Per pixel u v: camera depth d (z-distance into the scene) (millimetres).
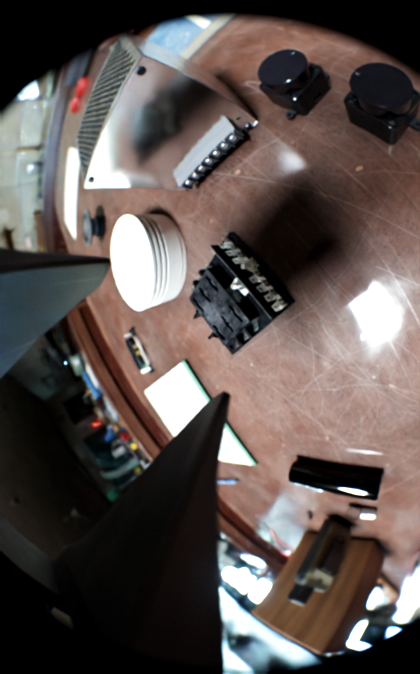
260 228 146
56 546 1222
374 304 117
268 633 1800
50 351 4346
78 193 369
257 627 2071
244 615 2690
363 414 152
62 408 6520
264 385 216
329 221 113
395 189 75
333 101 62
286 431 224
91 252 415
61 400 6630
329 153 87
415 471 127
